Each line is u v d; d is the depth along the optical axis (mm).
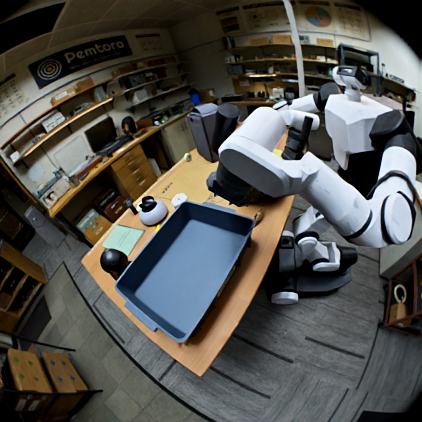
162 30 1621
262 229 572
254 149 180
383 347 489
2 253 1274
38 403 388
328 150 1762
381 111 176
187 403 770
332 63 936
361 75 154
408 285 548
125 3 536
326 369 643
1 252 1273
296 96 1848
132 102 2055
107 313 1417
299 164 173
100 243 773
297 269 1061
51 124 1213
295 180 174
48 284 1911
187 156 1010
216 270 522
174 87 2323
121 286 491
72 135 1640
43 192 1324
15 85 684
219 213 563
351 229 171
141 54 1709
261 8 785
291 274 1035
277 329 980
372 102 206
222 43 1560
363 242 169
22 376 420
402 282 597
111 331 1283
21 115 959
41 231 2123
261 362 862
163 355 1066
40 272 2026
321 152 1865
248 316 1113
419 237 405
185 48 1991
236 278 490
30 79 797
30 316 1589
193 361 363
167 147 2318
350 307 842
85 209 1958
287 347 870
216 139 249
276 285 1053
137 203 893
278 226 559
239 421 593
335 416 340
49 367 740
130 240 711
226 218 561
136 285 545
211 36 1598
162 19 1209
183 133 2401
